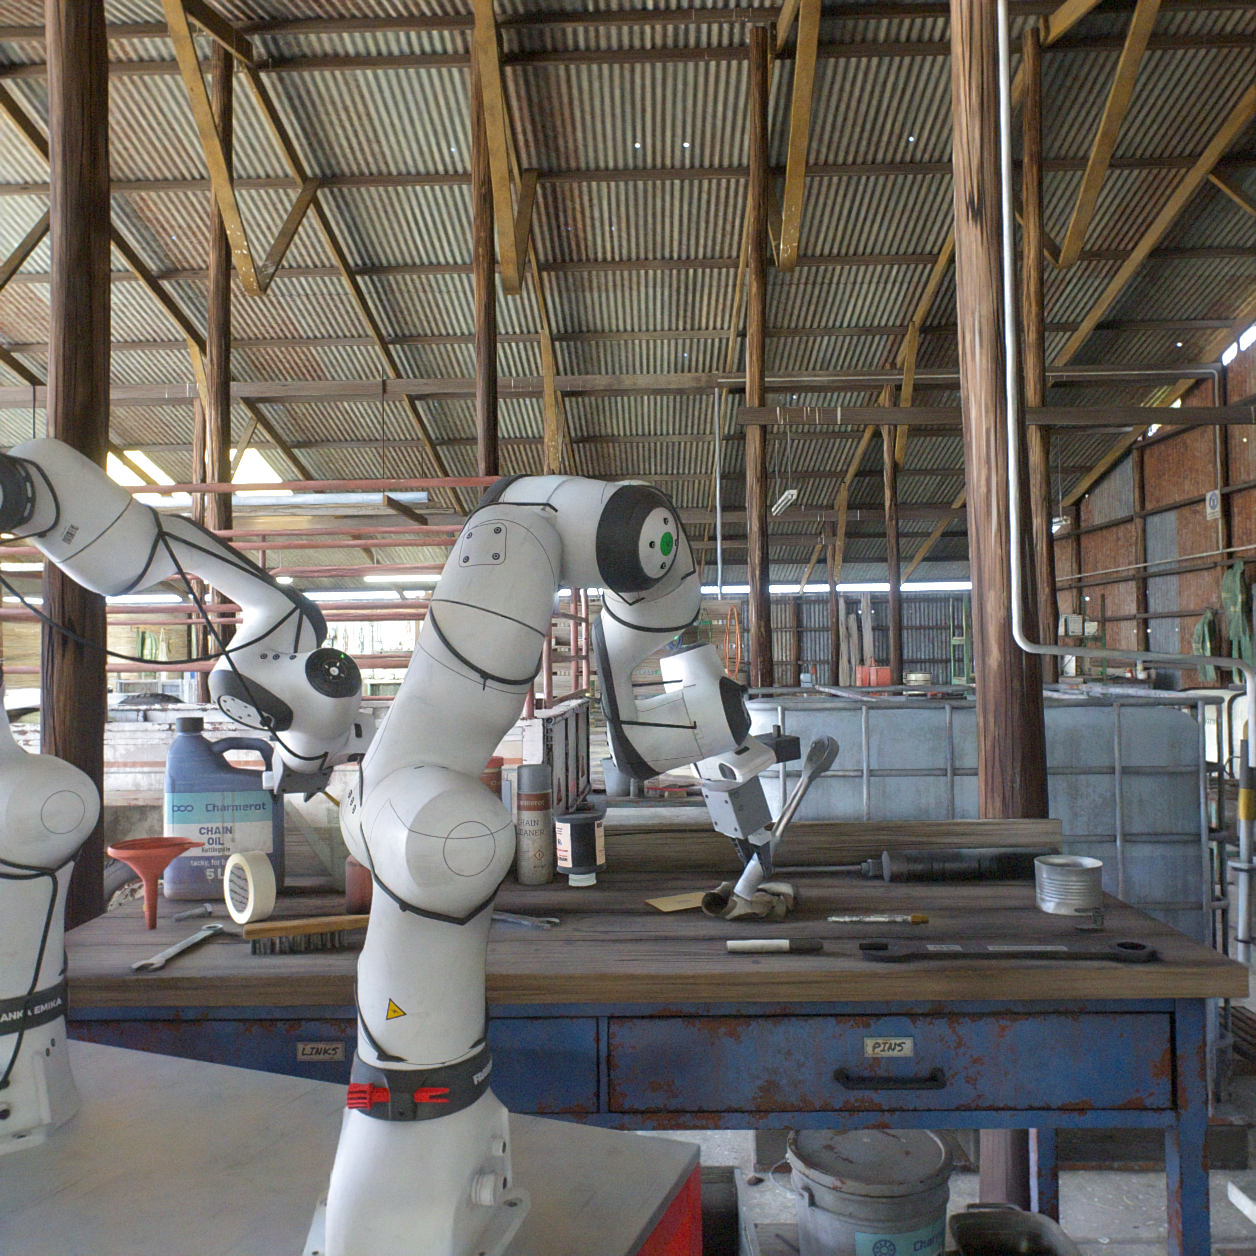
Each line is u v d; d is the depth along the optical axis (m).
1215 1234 2.278
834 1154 1.716
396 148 8.203
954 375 11.094
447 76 7.502
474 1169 0.857
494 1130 0.907
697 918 1.666
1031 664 2.156
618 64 7.407
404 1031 0.873
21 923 1.077
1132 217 9.114
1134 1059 1.409
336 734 1.315
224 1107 1.132
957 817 2.602
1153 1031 1.410
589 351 11.180
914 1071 1.415
